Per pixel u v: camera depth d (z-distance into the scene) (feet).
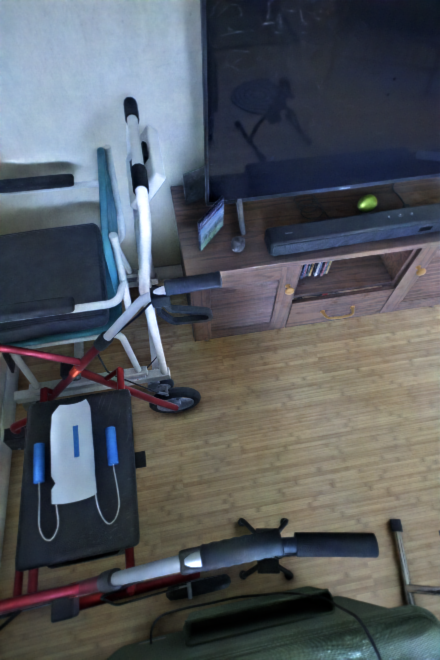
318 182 4.330
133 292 6.245
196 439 5.085
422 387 5.492
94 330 4.089
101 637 4.081
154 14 3.428
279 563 4.413
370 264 5.242
